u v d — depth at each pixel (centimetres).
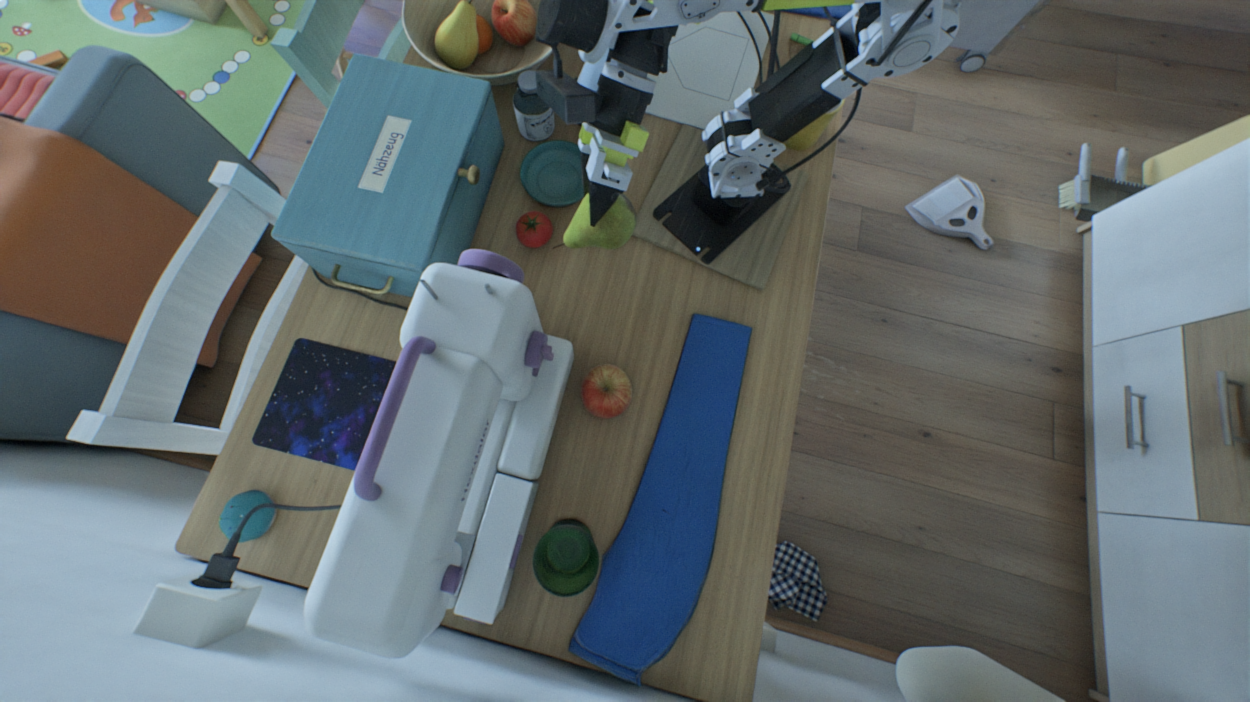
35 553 60.9
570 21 46.8
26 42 179.9
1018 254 169.0
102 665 42.3
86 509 81.0
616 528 71.4
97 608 51.1
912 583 140.1
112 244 111.9
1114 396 143.1
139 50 180.8
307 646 53.2
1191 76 190.2
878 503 145.7
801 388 154.4
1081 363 159.0
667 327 79.8
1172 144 182.1
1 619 46.1
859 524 143.9
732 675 66.8
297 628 56.7
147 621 48.2
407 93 73.3
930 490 147.1
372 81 73.7
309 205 67.9
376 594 42.7
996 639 137.0
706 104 91.2
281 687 44.7
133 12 185.1
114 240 112.0
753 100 65.4
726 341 78.2
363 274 73.8
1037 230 171.7
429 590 44.2
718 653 67.4
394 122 71.8
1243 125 158.0
